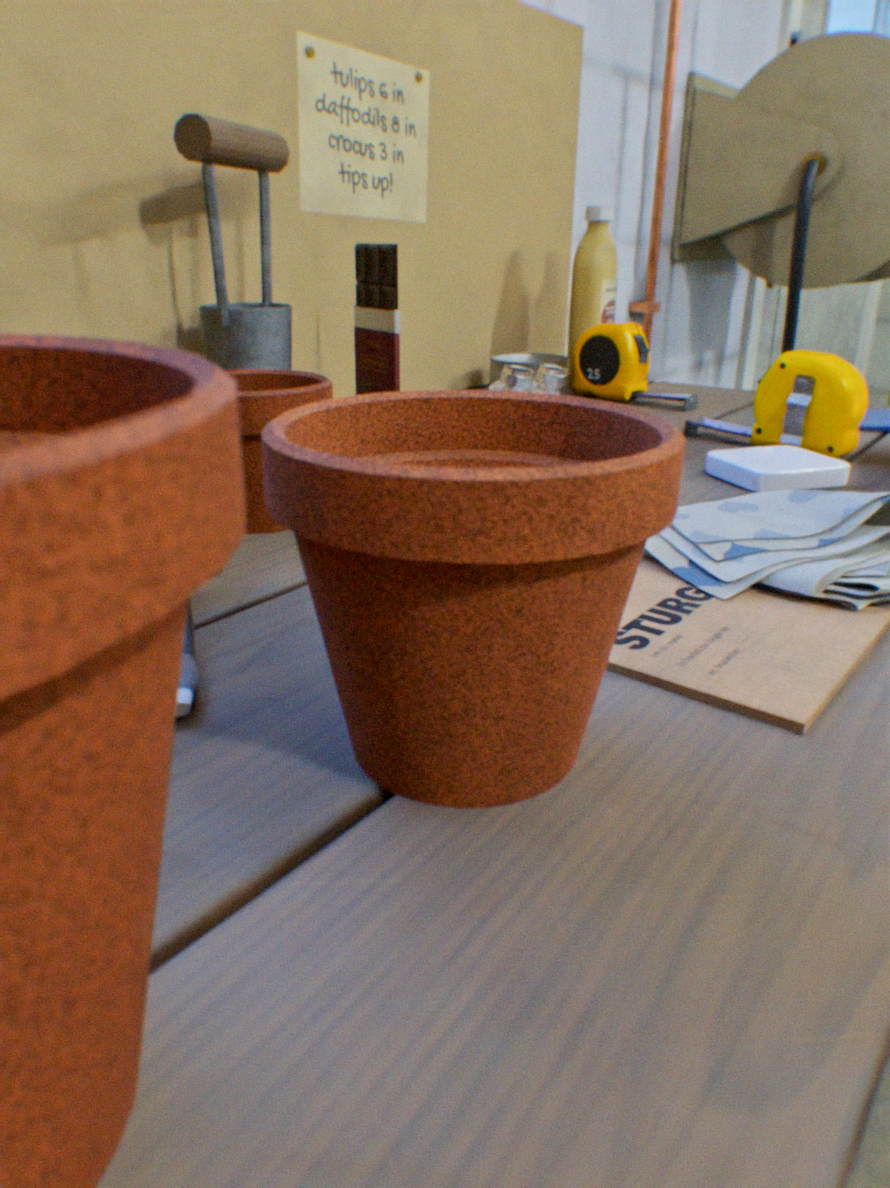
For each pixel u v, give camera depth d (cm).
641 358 89.4
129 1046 15.3
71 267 58.0
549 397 29.9
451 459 30.7
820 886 22.8
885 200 118.8
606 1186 15.5
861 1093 17.3
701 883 22.9
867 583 40.8
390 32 76.0
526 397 30.2
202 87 62.7
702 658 34.4
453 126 85.4
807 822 25.4
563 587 22.3
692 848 24.3
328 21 70.3
